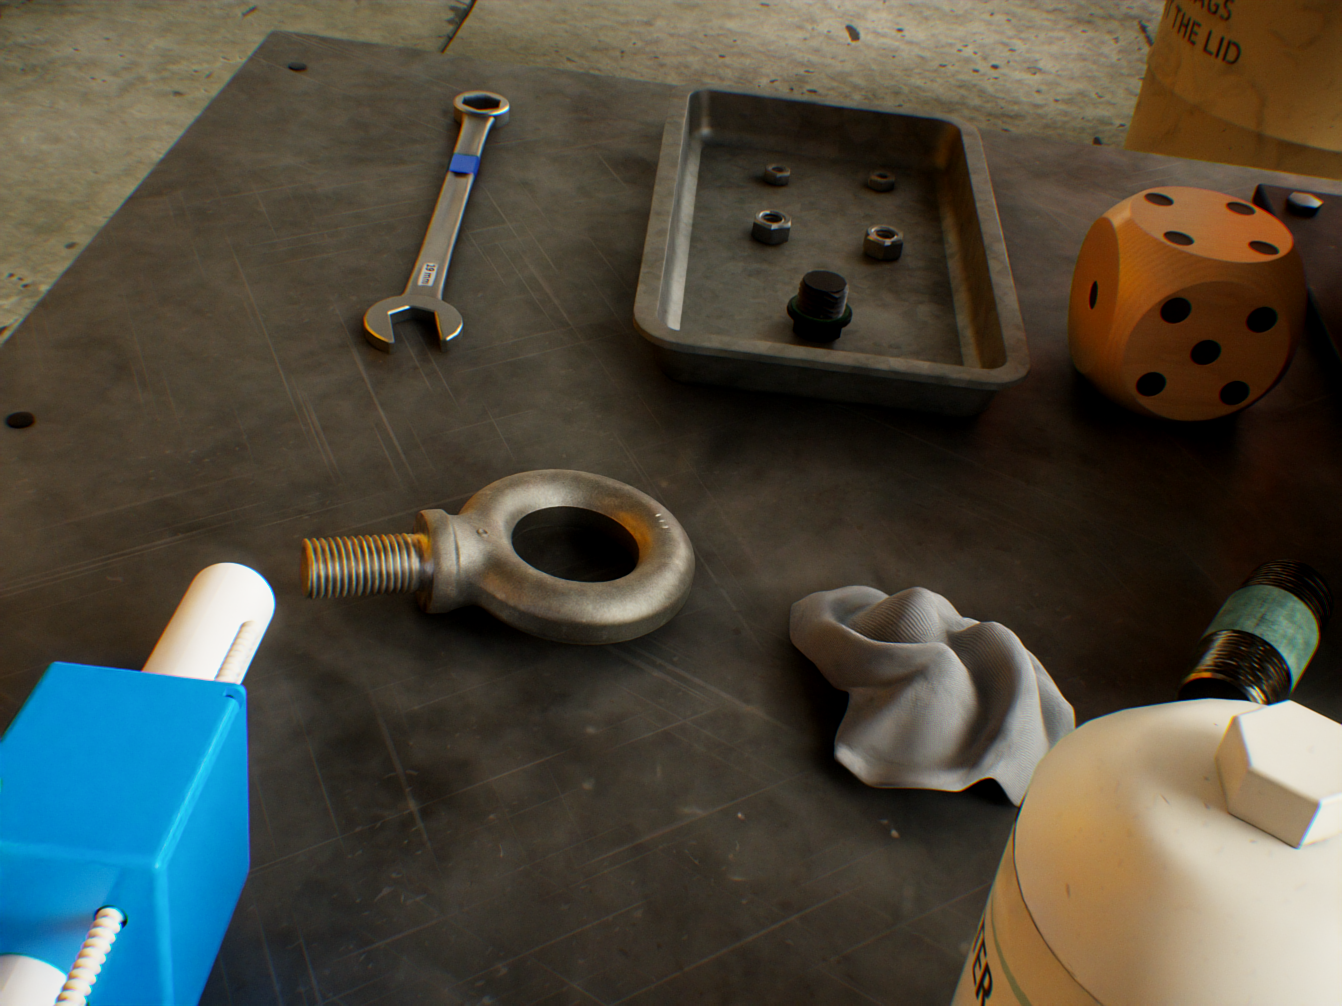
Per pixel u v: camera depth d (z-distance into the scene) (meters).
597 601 0.520
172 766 0.363
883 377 0.655
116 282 0.690
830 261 0.767
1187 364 0.664
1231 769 0.299
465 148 0.820
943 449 0.654
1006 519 0.619
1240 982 0.282
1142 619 0.579
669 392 0.666
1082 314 0.703
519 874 0.455
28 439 0.594
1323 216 0.854
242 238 0.733
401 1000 0.417
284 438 0.611
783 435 0.650
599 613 0.519
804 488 0.622
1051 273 0.791
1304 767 0.292
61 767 0.359
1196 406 0.676
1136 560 0.607
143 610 0.526
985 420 0.675
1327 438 0.694
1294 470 0.670
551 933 0.440
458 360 0.669
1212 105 2.641
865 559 0.590
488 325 0.694
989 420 0.676
